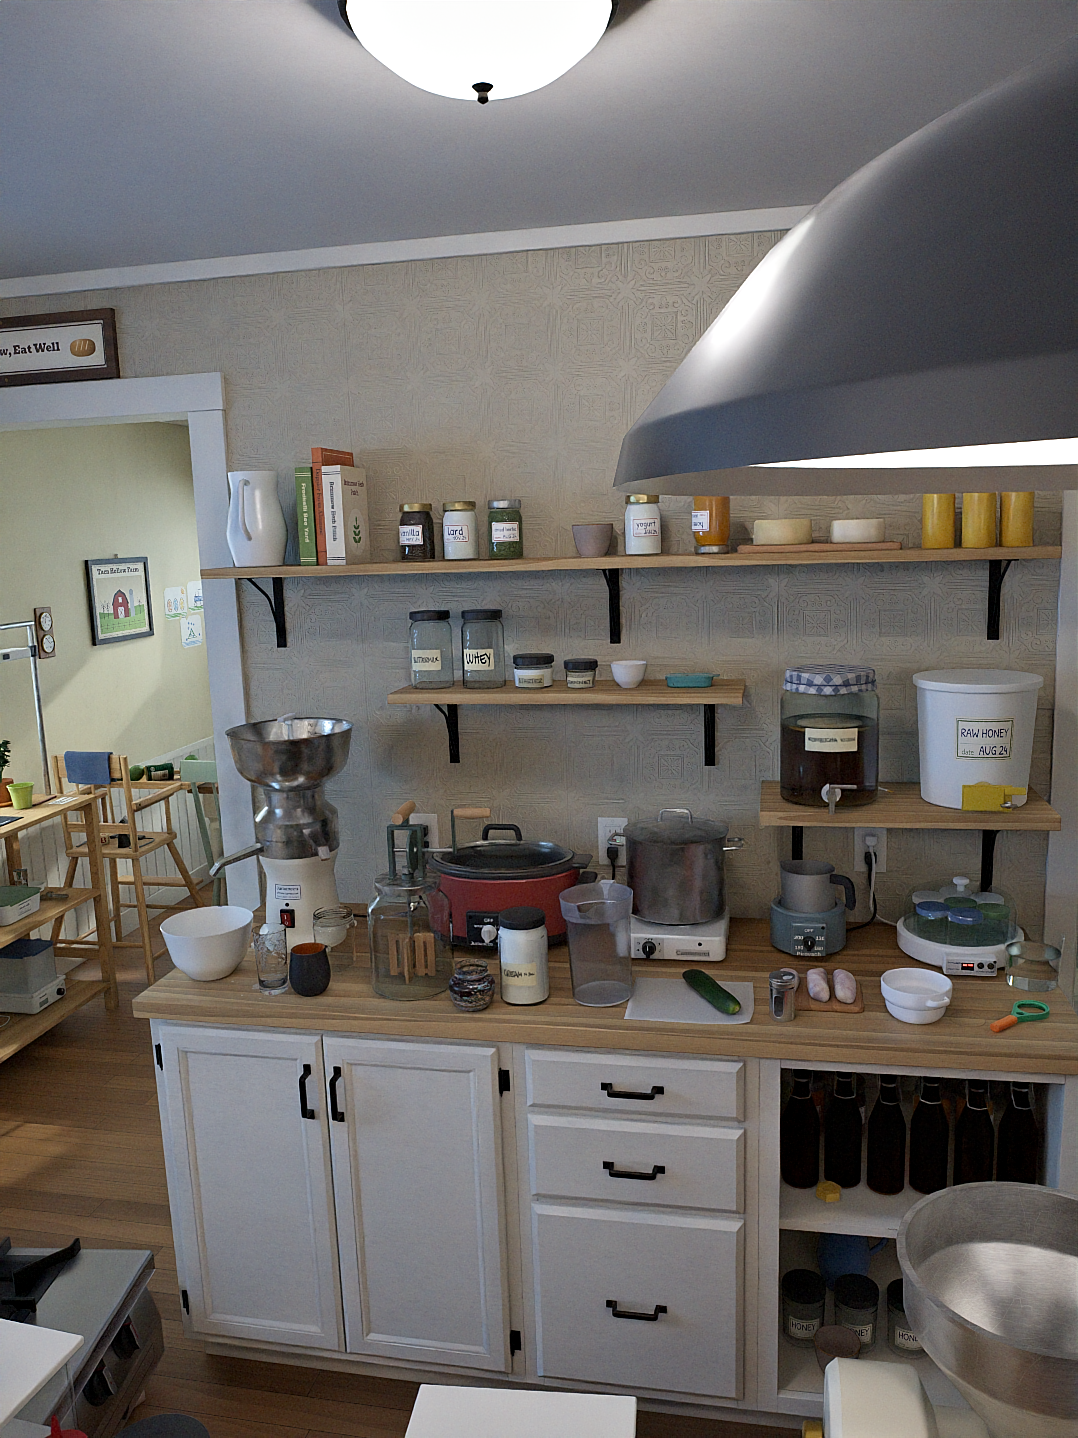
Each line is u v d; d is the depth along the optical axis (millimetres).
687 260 2326
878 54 1525
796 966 2249
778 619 2416
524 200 2165
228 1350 2432
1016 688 2094
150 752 5354
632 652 2492
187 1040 2201
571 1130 2067
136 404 2607
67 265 2528
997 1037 1908
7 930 3774
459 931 2370
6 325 2639
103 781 4326
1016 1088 2077
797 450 181
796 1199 2130
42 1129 3422
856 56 1531
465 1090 2104
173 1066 2218
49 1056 3919
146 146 1790
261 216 2208
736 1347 2078
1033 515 2174
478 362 2449
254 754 2321
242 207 2143
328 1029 2106
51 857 4613
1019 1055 1852
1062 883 2378
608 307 2374
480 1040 2094
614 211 2259
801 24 1427
